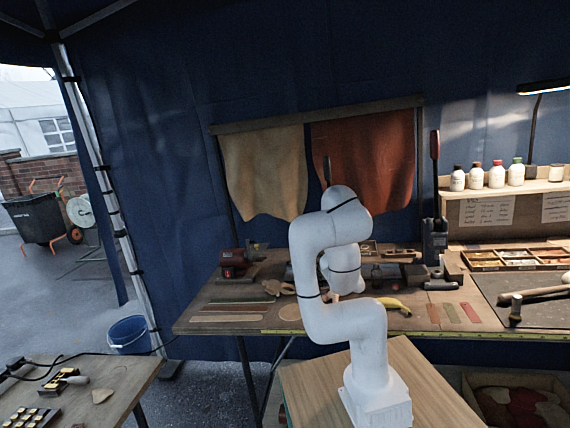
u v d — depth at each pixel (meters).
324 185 1.501
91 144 1.749
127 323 2.439
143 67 1.586
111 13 1.506
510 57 1.306
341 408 0.789
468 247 1.409
